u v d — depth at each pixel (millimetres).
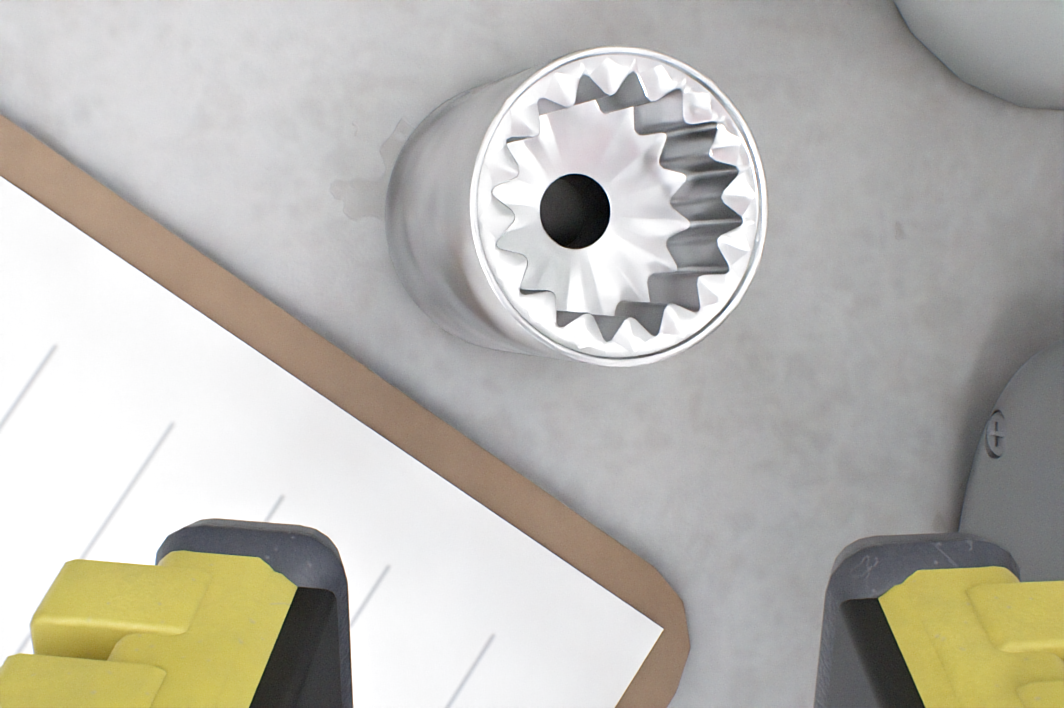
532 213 207
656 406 240
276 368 222
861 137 247
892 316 249
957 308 252
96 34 217
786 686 247
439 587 229
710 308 198
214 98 222
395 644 227
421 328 230
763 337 244
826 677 132
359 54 227
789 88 243
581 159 209
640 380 239
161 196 220
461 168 193
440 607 229
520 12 232
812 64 244
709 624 244
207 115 221
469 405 233
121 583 123
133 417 217
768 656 246
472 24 231
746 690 245
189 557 127
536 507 232
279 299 225
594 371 237
